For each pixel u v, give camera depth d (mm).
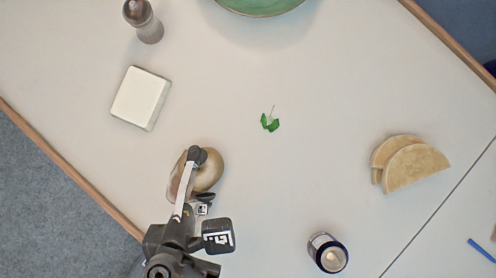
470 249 945
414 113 954
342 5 961
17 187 1686
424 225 950
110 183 949
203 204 882
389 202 947
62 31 960
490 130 952
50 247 1679
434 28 937
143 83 917
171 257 618
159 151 951
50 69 957
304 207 947
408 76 956
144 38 922
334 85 956
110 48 958
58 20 961
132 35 959
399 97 955
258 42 959
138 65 957
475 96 955
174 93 955
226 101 955
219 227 703
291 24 960
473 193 948
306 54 958
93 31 960
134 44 959
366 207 947
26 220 1682
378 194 948
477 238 945
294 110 954
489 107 954
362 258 944
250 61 957
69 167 927
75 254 1678
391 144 898
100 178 949
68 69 957
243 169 950
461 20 1255
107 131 953
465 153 951
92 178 949
